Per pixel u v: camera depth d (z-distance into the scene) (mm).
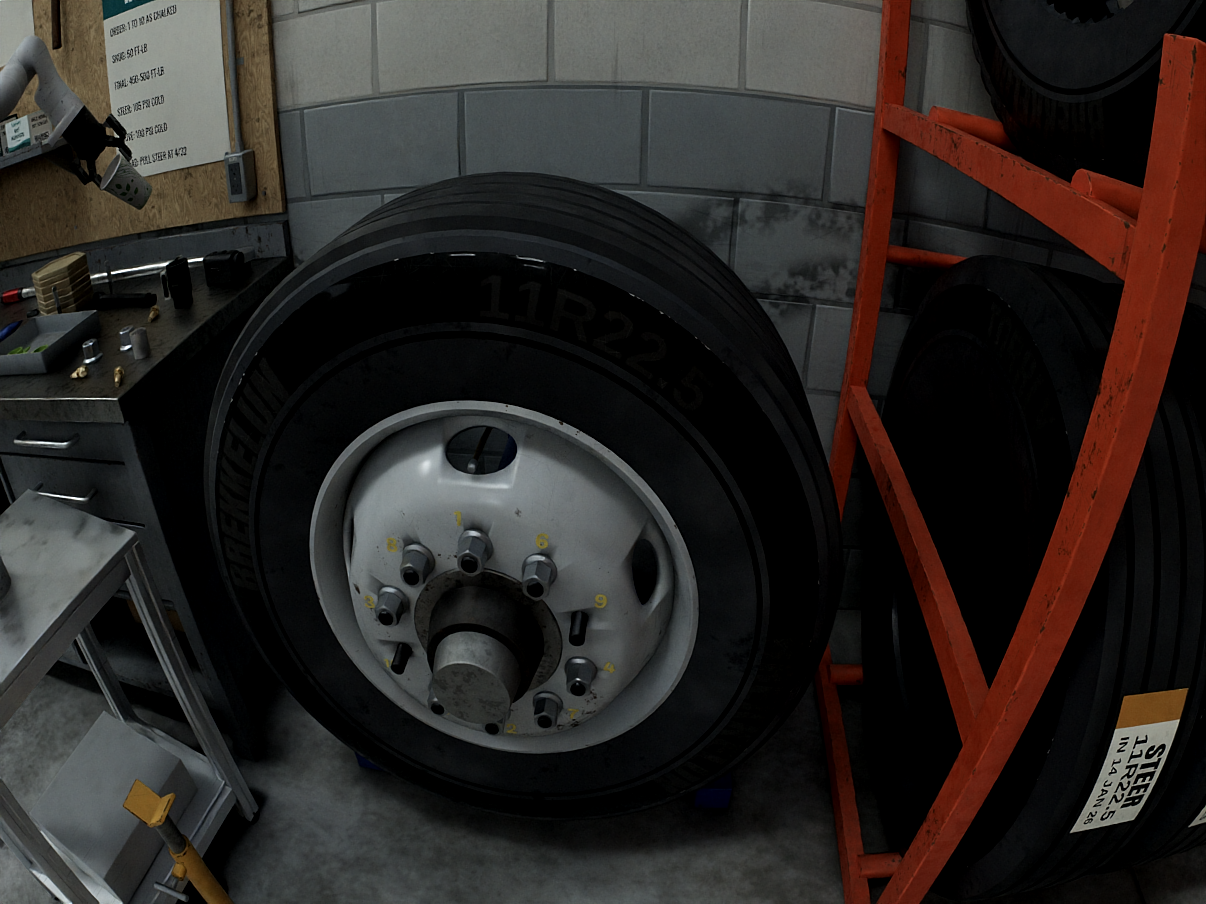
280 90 1348
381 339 789
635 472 875
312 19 1266
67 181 1424
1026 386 844
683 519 900
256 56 1284
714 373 787
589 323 765
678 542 918
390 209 830
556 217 746
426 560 887
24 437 1079
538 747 1156
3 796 661
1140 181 611
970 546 1451
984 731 752
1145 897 1101
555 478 884
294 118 1382
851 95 1284
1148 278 461
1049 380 792
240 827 1316
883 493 1262
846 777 1405
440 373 817
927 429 1307
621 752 1130
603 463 923
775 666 991
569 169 1423
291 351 808
